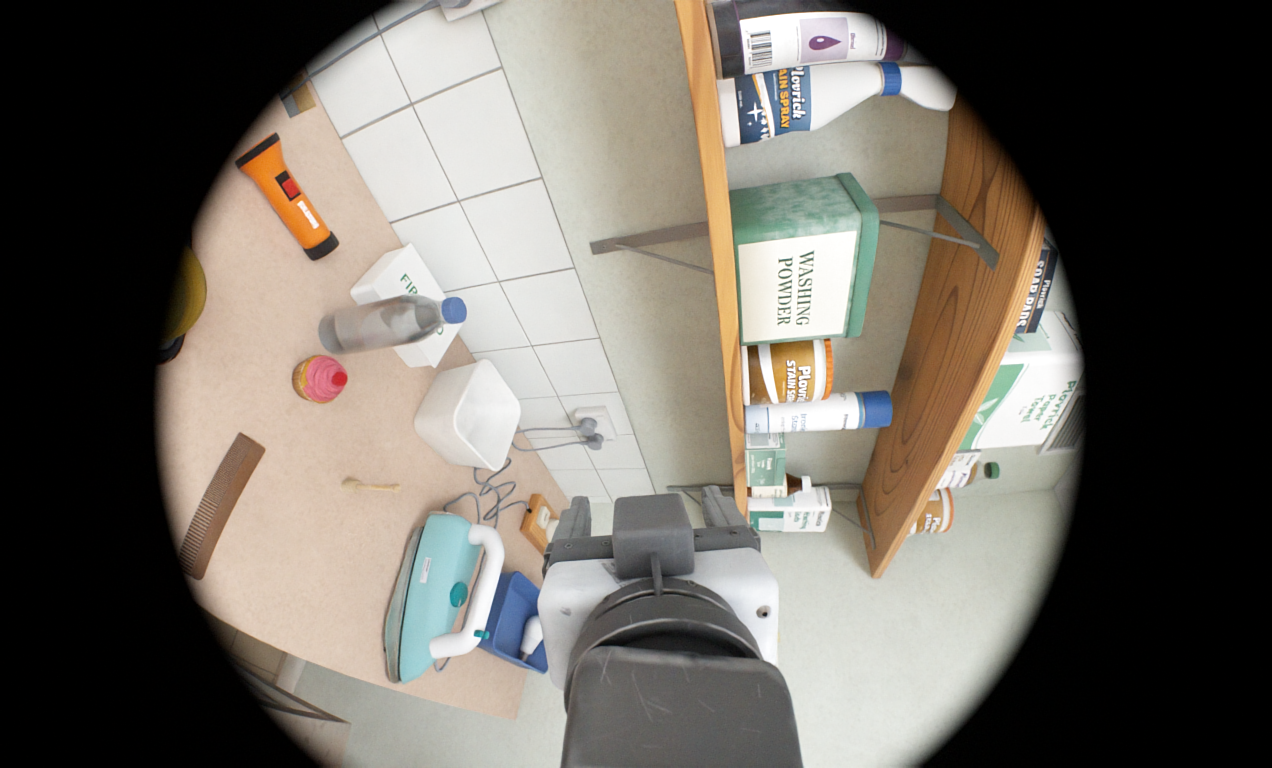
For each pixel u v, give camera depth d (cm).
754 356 58.4
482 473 89.0
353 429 58.5
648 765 8.9
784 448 73.3
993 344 41.9
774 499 93.7
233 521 40.6
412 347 65.6
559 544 19.2
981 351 44.6
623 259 66.7
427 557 65.2
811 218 40.8
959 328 49.4
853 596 92.9
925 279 58.0
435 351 68.7
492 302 76.6
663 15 41.4
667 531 15.4
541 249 66.9
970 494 99.6
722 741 9.4
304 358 51.2
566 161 56.3
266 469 45.3
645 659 11.0
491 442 82.5
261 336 45.4
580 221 62.9
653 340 78.4
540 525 104.6
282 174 42.6
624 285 70.3
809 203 42.9
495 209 62.6
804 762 73.1
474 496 85.0
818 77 34.4
